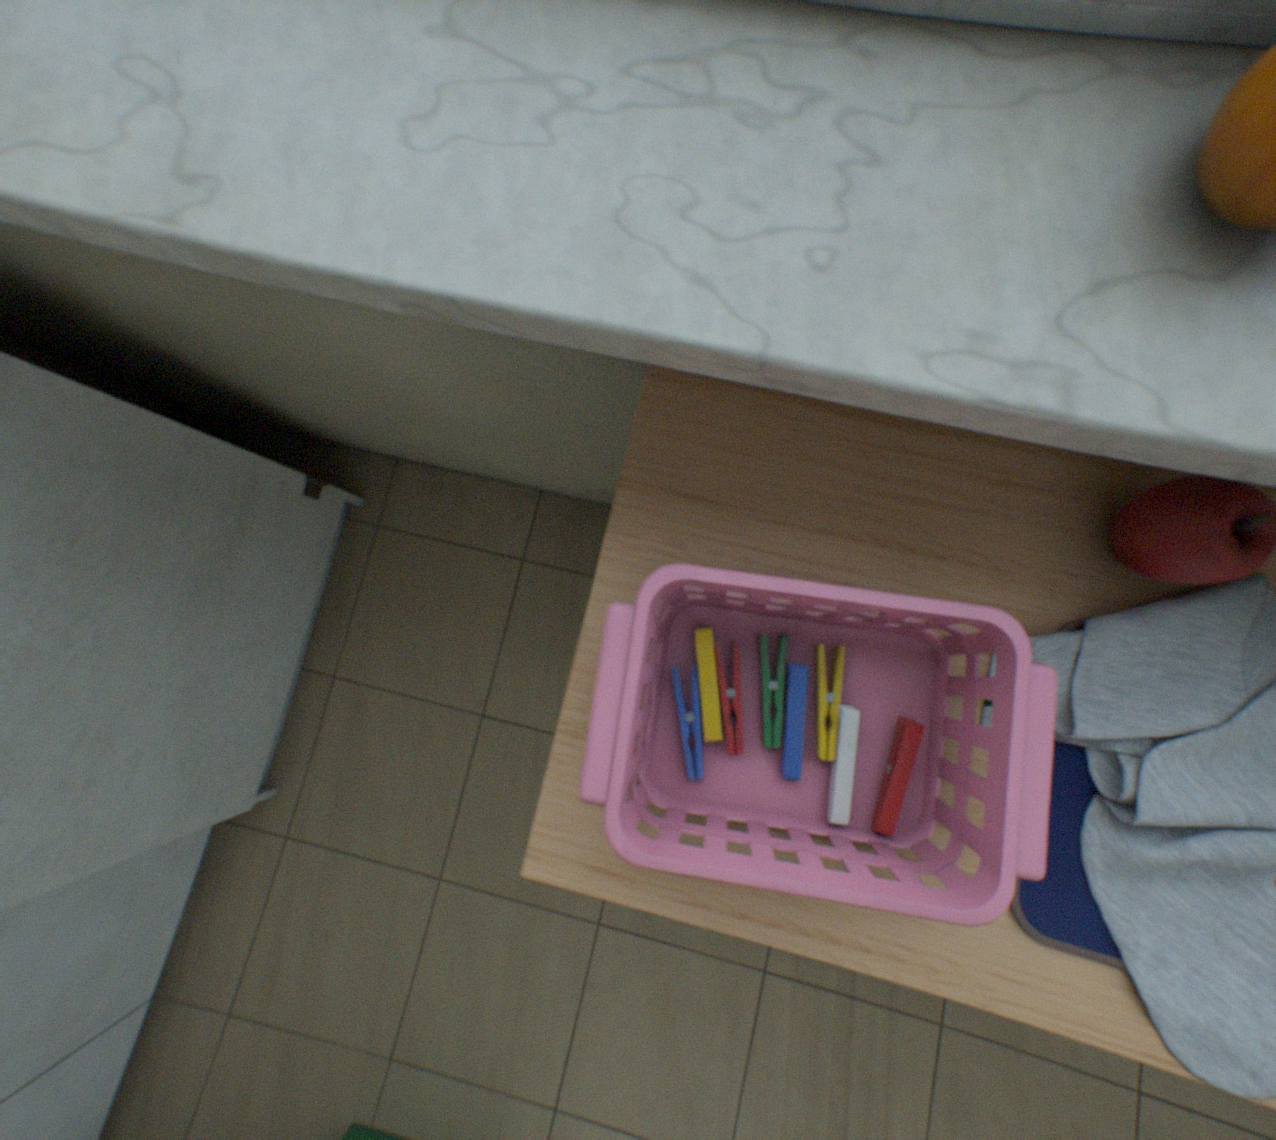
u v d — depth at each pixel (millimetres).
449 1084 1112
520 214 266
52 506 671
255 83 280
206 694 934
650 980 1113
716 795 373
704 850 312
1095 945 353
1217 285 245
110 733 798
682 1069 1093
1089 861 355
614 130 268
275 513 987
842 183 259
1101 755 361
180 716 897
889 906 289
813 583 310
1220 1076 343
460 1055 1117
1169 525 328
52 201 278
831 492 395
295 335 652
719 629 385
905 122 261
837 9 269
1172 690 352
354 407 910
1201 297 245
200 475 835
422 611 1218
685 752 365
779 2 271
